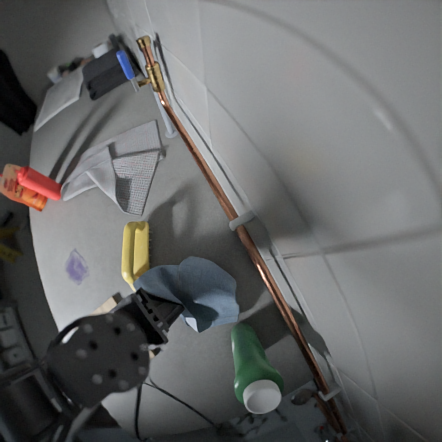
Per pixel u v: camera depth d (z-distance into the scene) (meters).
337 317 0.146
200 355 0.378
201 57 0.125
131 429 0.324
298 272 0.199
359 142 0.057
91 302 0.399
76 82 0.566
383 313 0.080
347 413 0.211
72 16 0.328
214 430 0.607
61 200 0.451
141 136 0.477
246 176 0.206
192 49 0.127
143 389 0.358
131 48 0.479
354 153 0.063
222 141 0.215
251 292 0.404
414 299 0.054
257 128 0.126
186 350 0.381
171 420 0.338
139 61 0.482
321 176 0.092
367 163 0.059
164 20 0.122
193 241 0.425
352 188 0.074
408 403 0.054
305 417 0.363
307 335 0.285
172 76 0.242
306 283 0.190
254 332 0.357
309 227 0.136
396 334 0.070
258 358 0.221
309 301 0.205
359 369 0.129
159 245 0.424
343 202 0.085
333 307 0.147
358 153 0.061
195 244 0.424
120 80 0.517
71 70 0.599
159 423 0.335
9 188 0.297
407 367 0.060
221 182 0.346
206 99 0.182
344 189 0.080
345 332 0.140
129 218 0.437
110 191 0.431
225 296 0.301
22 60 0.344
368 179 0.062
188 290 0.314
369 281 0.087
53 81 0.572
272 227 0.213
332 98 0.056
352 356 0.138
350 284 0.108
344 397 0.203
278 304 0.242
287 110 0.086
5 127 0.577
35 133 0.521
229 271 0.413
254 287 0.406
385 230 0.064
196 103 0.220
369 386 0.113
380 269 0.075
